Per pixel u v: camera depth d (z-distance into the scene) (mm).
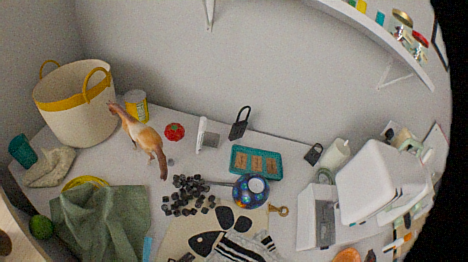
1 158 300
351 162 185
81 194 289
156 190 375
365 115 346
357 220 115
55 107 324
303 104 441
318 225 211
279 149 486
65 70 501
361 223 115
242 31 391
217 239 281
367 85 297
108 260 216
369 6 177
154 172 416
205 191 374
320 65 352
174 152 472
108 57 604
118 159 436
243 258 225
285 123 507
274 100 475
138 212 318
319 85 384
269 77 439
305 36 329
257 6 336
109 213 273
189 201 356
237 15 370
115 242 235
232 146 478
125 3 441
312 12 283
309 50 344
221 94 534
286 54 380
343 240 158
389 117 284
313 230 207
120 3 445
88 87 588
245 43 408
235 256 235
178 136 482
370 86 292
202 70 506
